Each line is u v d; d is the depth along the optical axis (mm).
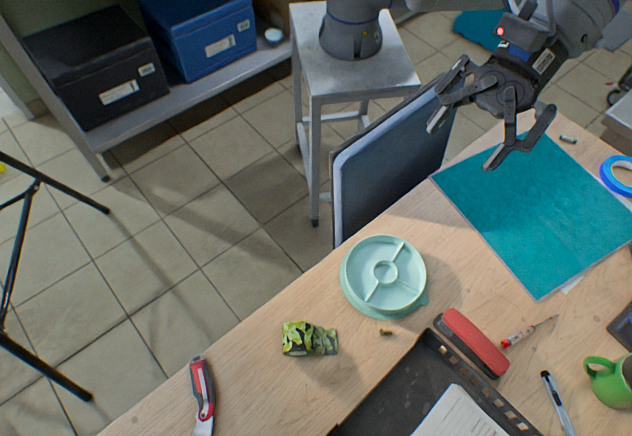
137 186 1850
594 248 920
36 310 1531
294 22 1341
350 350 778
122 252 1673
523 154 1059
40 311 1530
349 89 1183
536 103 498
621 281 882
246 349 770
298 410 719
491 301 844
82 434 1326
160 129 2035
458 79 551
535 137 488
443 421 714
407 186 1137
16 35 1757
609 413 741
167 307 1561
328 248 1728
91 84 1613
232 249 1704
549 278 875
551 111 483
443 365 768
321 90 1175
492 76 508
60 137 1978
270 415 713
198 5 1778
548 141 1088
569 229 943
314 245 1732
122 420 697
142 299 1573
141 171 1893
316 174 1474
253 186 1879
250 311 1568
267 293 1610
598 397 746
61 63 1542
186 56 1814
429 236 919
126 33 1654
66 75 1528
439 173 1013
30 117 2019
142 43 1640
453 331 798
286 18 2072
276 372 751
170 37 1739
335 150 875
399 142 942
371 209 1055
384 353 778
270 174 1920
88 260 1647
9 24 1715
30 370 1420
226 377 742
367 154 874
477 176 1013
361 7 1129
